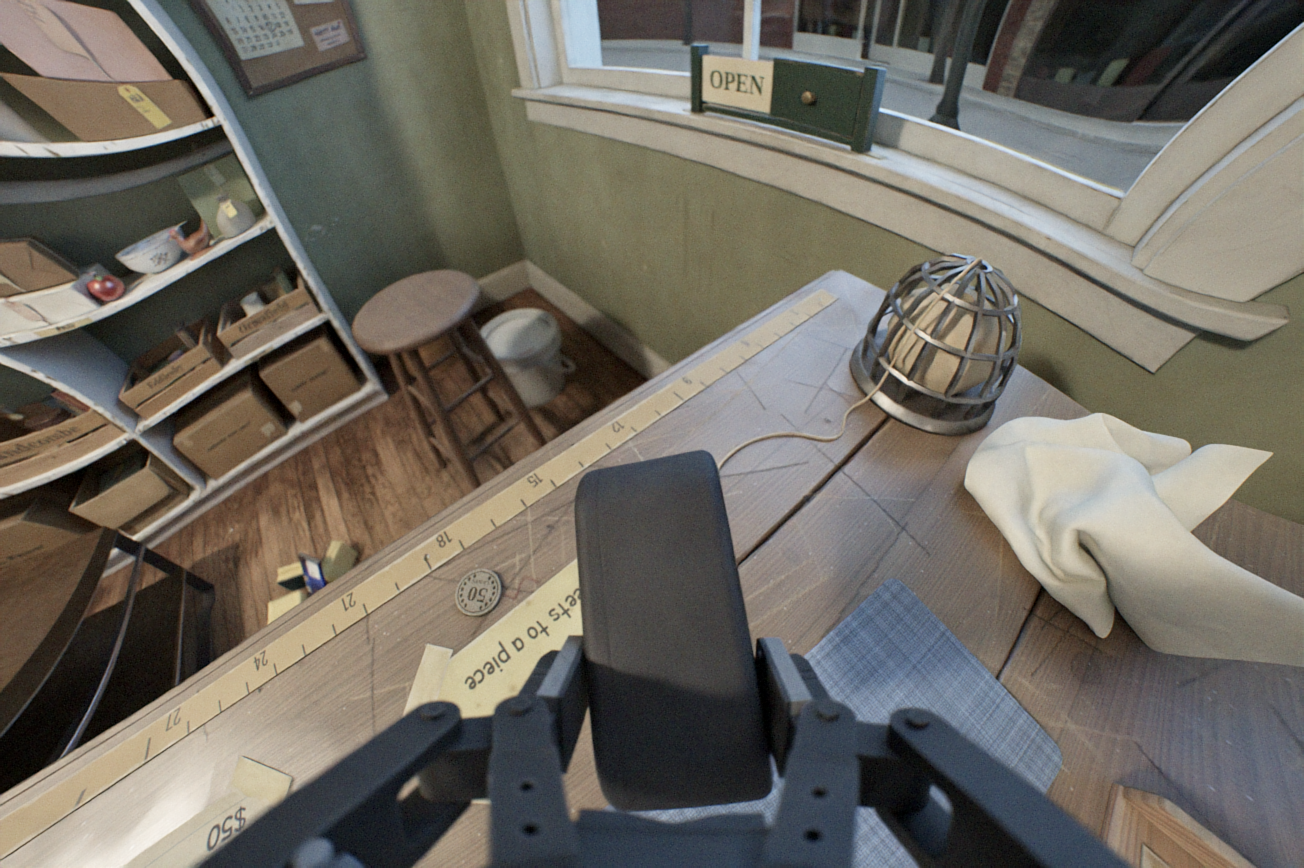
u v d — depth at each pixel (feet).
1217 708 0.561
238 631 3.570
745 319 3.589
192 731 0.636
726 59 2.291
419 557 0.900
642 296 4.707
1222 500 0.565
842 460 1.005
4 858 0.552
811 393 1.152
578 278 5.756
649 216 3.851
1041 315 1.745
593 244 4.943
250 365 4.738
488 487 1.035
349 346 4.833
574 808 0.594
